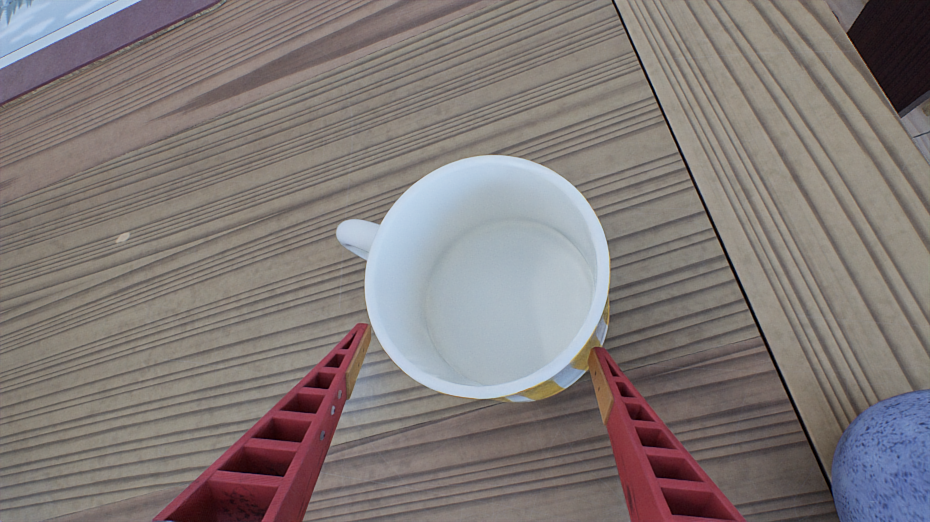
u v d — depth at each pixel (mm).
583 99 258
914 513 129
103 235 322
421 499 224
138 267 306
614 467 207
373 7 315
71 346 303
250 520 106
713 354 209
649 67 253
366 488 232
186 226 305
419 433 232
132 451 271
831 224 211
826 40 233
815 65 231
